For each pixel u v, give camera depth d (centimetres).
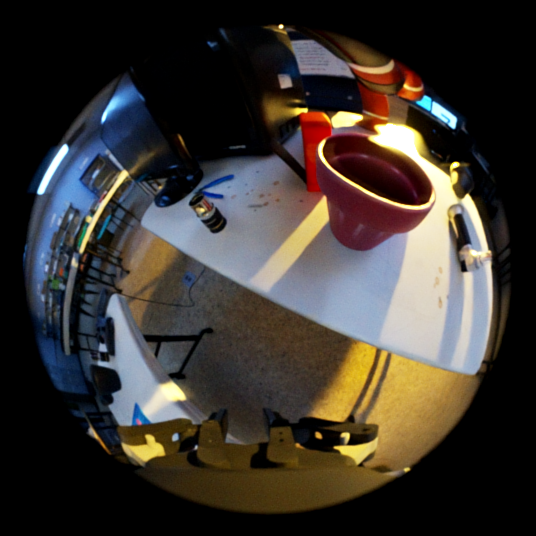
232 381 70.9
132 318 30.8
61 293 110.8
